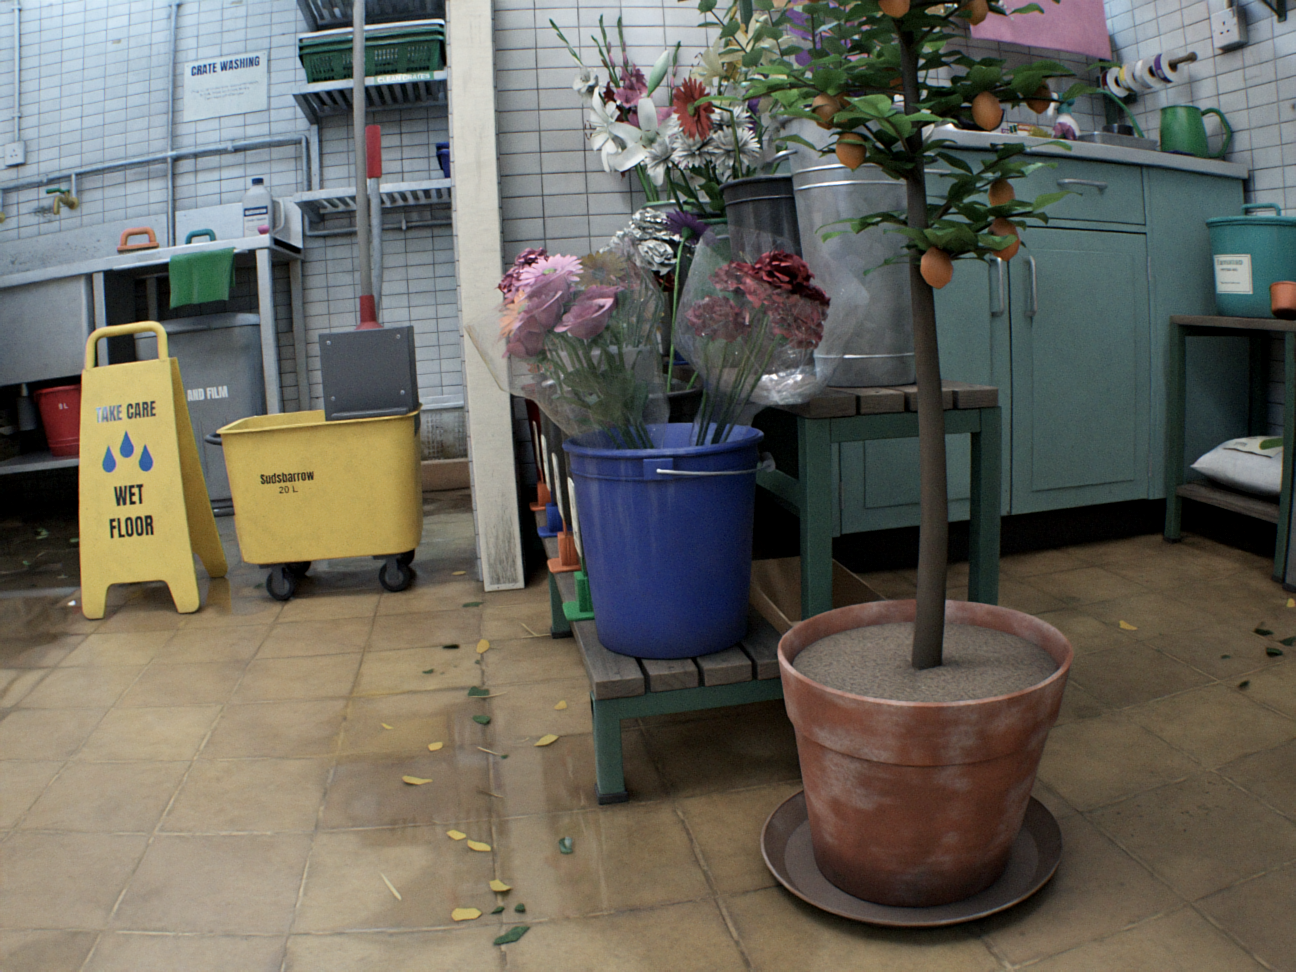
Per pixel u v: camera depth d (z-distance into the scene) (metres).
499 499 1.837
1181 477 1.839
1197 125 1.821
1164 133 1.876
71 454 2.774
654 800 1.017
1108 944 0.664
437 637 1.603
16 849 0.852
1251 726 0.997
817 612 1.020
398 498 1.829
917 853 0.745
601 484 1.011
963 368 1.763
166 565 1.765
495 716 1.266
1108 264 1.786
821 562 1.011
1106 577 1.677
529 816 0.992
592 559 1.060
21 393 2.829
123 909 0.769
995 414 1.019
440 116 3.275
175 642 1.594
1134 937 0.664
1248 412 1.919
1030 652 0.819
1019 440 1.814
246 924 0.770
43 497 3.228
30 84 2.942
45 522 2.823
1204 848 0.770
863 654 0.856
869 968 0.693
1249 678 1.136
